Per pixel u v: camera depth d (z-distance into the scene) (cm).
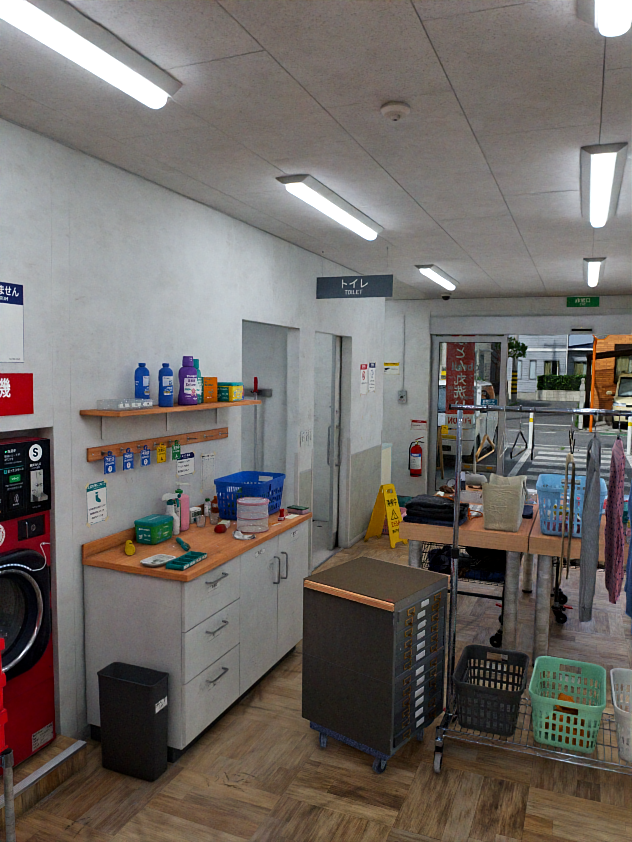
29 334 254.3
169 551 298.5
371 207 367.3
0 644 178.0
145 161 289.9
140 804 249.6
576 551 354.5
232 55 189.5
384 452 726.9
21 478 248.5
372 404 672.8
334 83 207.6
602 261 511.6
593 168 277.1
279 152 275.7
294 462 503.8
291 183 309.7
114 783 262.0
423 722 284.0
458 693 273.6
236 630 309.7
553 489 359.3
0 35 177.9
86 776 266.1
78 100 222.8
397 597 265.5
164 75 200.9
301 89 212.4
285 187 329.4
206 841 230.4
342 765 277.7
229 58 191.4
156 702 261.9
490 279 644.4
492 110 226.6
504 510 373.0
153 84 201.7
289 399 501.8
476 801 254.6
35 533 258.8
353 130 248.7
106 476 300.0
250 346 528.4
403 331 839.9
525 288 707.5
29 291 253.3
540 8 161.1
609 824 241.1
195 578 274.3
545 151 267.6
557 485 436.6
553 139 253.5
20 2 154.4
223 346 392.0
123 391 308.5
